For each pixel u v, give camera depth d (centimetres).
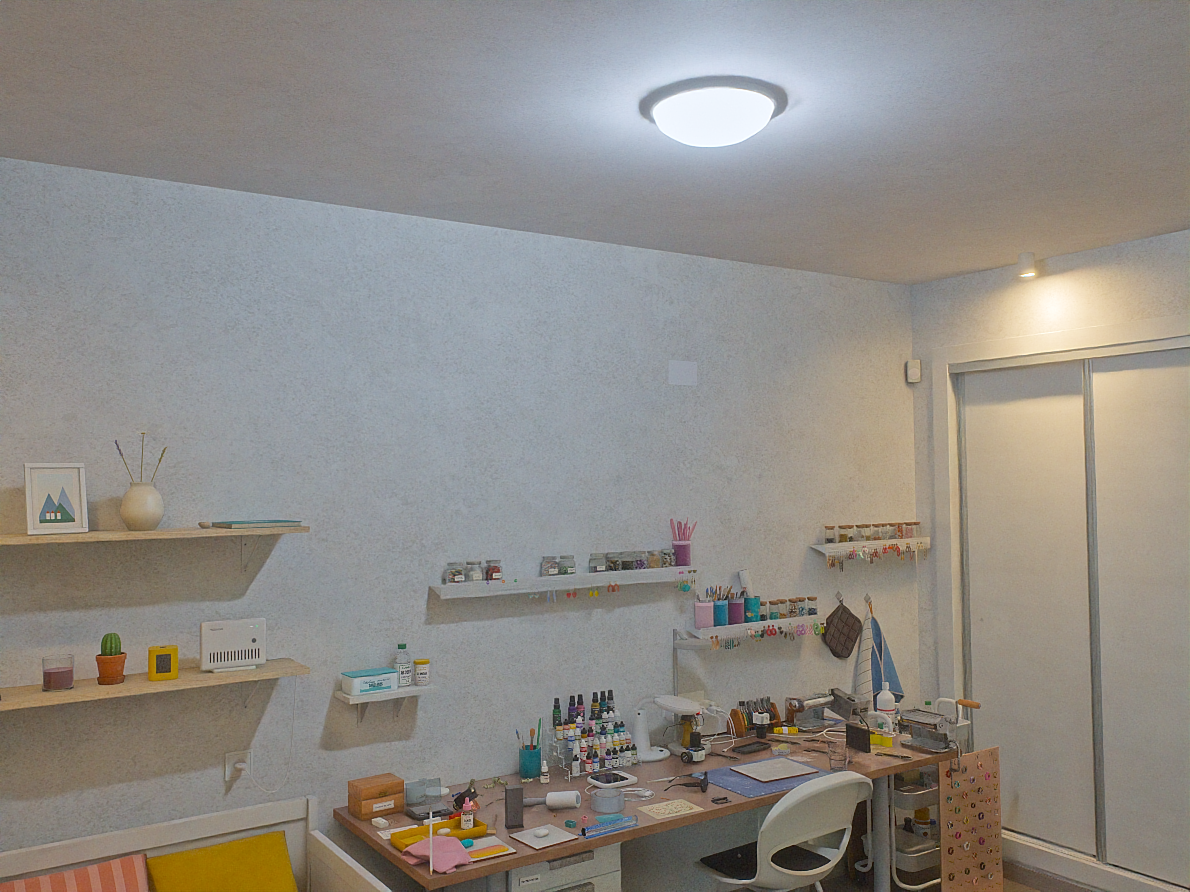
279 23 212.5
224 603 326.8
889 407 502.8
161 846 310.8
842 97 257.8
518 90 250.2
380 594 355.5
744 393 451.0
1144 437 419.9
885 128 281.2
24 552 296.7
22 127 272.6
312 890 331.1
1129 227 399.3
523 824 324.3
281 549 337.2
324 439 346.3
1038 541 462.6
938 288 500.6
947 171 321.9
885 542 483.5
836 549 465.4
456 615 371.2
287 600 337.8
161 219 320.0
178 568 319.5
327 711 344.0
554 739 378.6
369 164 307.0
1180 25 219.6
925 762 394.8
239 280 332.5
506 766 380.5
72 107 258.5
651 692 418.2
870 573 491.7
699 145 268.0
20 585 295.9
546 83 246.0
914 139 290.8
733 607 434.0
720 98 247.2
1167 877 411.8
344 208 352.7
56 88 246.1
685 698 426.7
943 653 495.7
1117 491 429.0
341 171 313.6
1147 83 251.9
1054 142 295.4
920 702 508.2
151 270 317.9
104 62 231.3
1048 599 458.5
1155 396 416.3
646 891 413.7
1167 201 361.8
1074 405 448.9
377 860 352.1
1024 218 382.6
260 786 331.3
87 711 304.4
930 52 231.2
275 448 337.2
